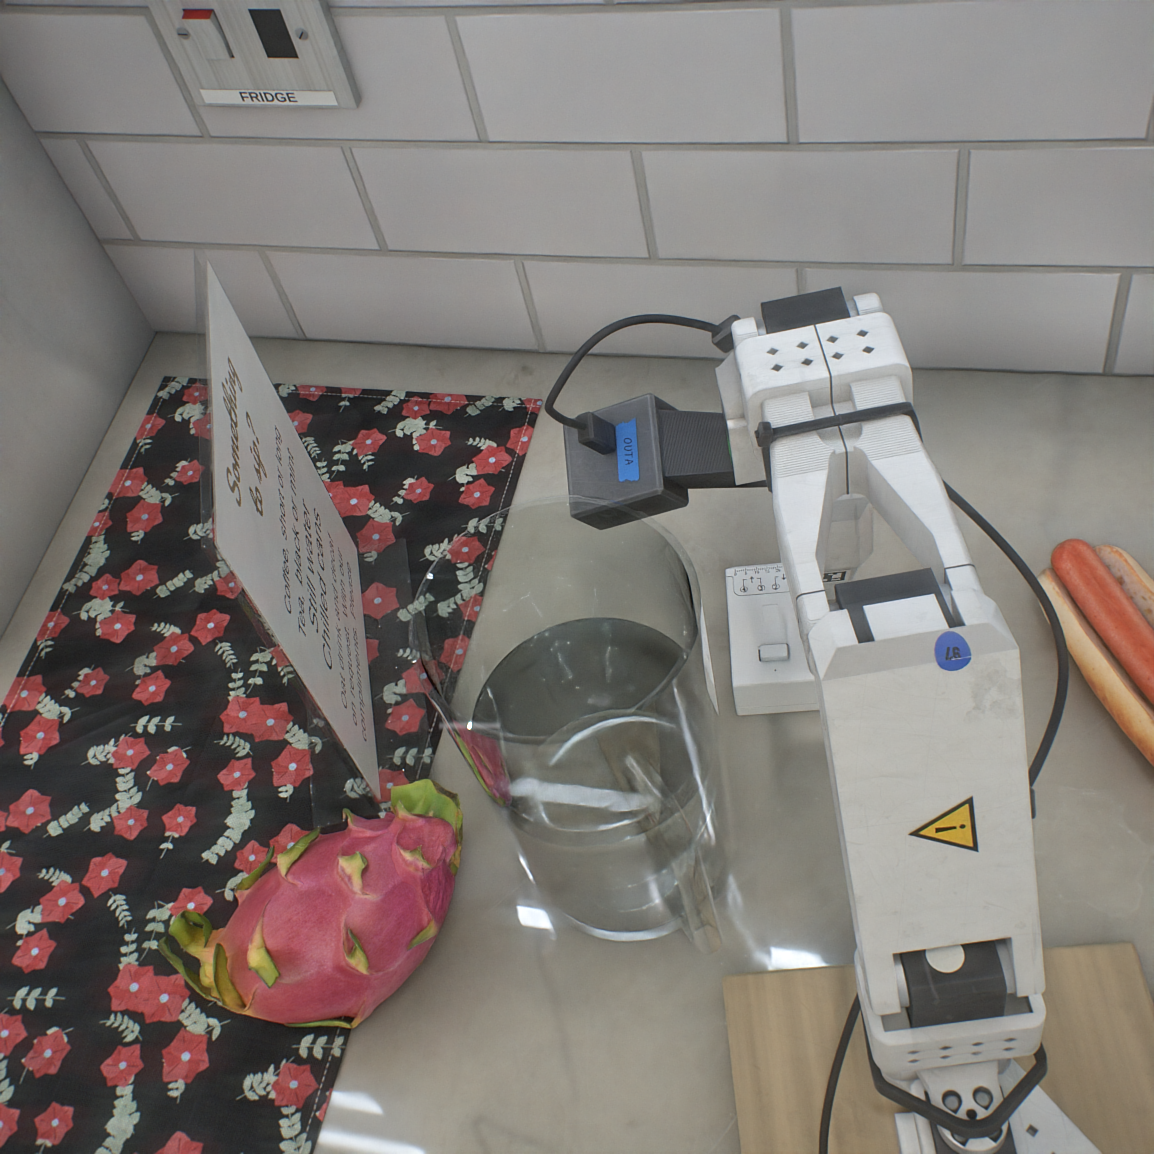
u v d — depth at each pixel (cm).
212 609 79.4
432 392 85.8
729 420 55.2
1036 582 50.5
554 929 65.8
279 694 75.5
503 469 81.4
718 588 74.5
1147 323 74.2
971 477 75.6
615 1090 61.5
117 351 89.4
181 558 81.8
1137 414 76.0
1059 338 76.2
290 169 78.4
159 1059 65.7
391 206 79.0
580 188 74.9
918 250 73.4
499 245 79.5
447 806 63.0
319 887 60.6
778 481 48.0
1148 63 62.7
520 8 67.0
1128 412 76.2
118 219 84.9
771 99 67.9
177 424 87.8
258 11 69.5
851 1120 57.7
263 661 76.8
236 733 74.6
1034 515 73.7
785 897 64.8
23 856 72.8
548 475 80.7
